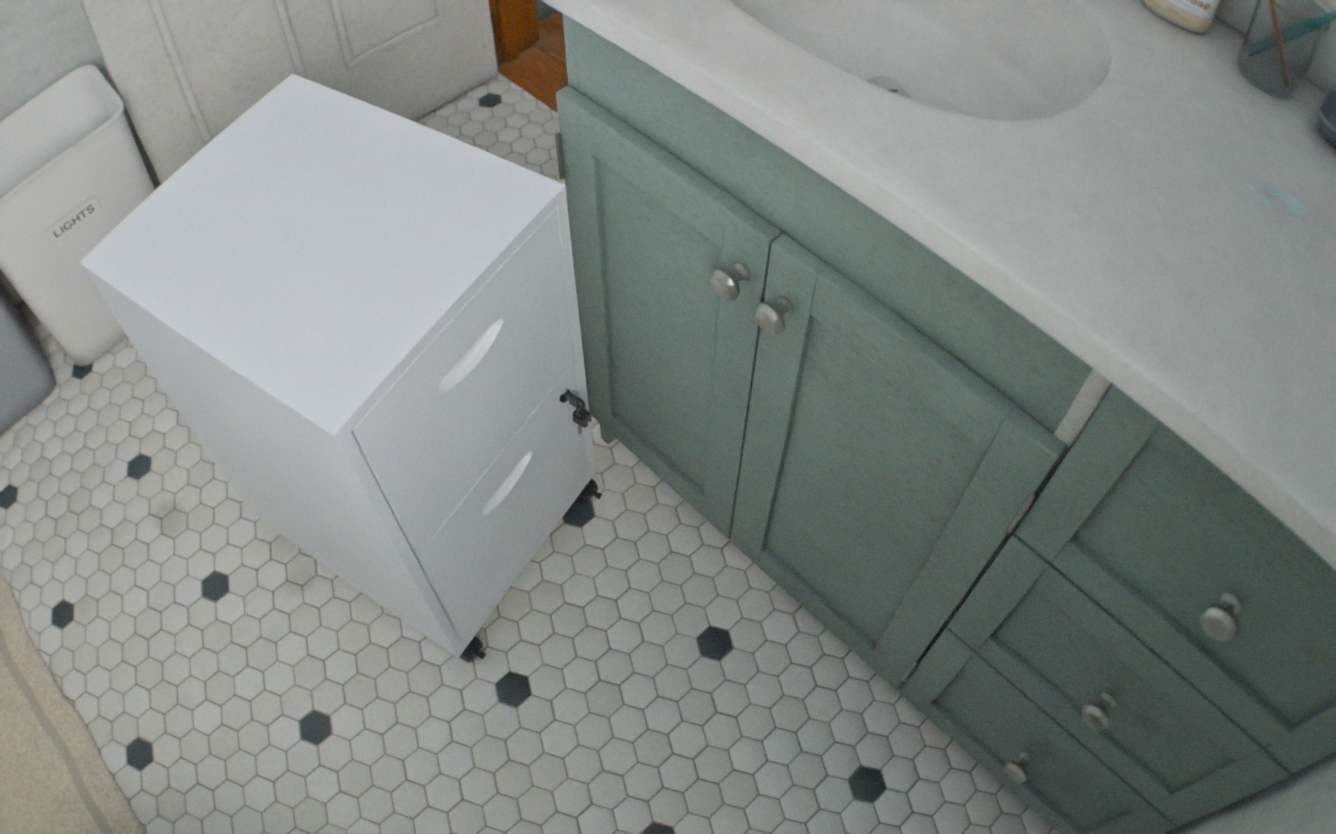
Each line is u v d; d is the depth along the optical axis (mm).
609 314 1235
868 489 1010
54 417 1595
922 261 750
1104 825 1033
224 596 1415
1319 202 683
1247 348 593
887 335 813
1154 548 714
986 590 934
